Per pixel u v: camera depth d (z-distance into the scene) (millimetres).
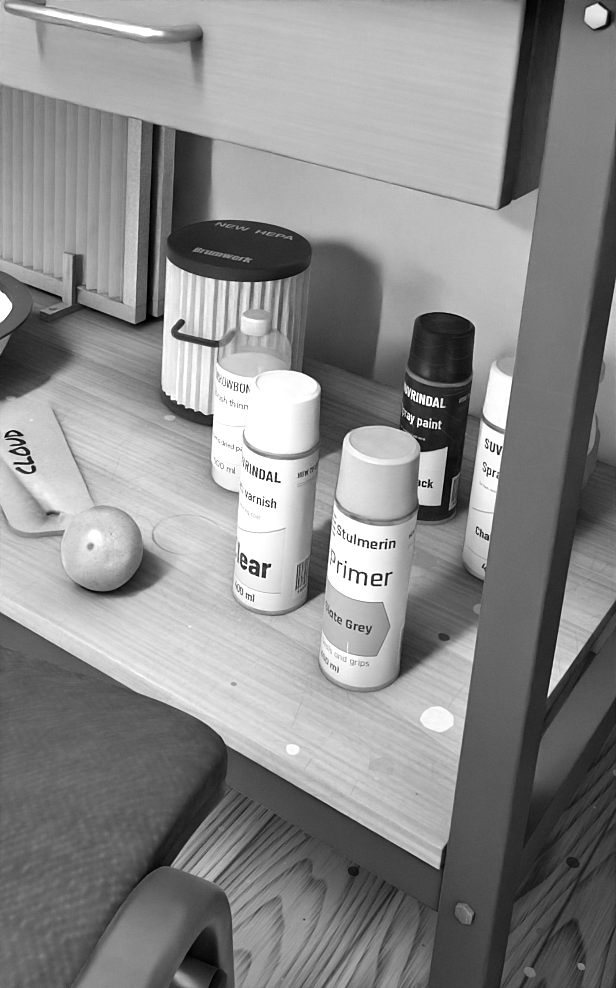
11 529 1074
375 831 802
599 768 1203
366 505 863
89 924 448
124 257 1494
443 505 1135
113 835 485
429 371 1094
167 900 451
